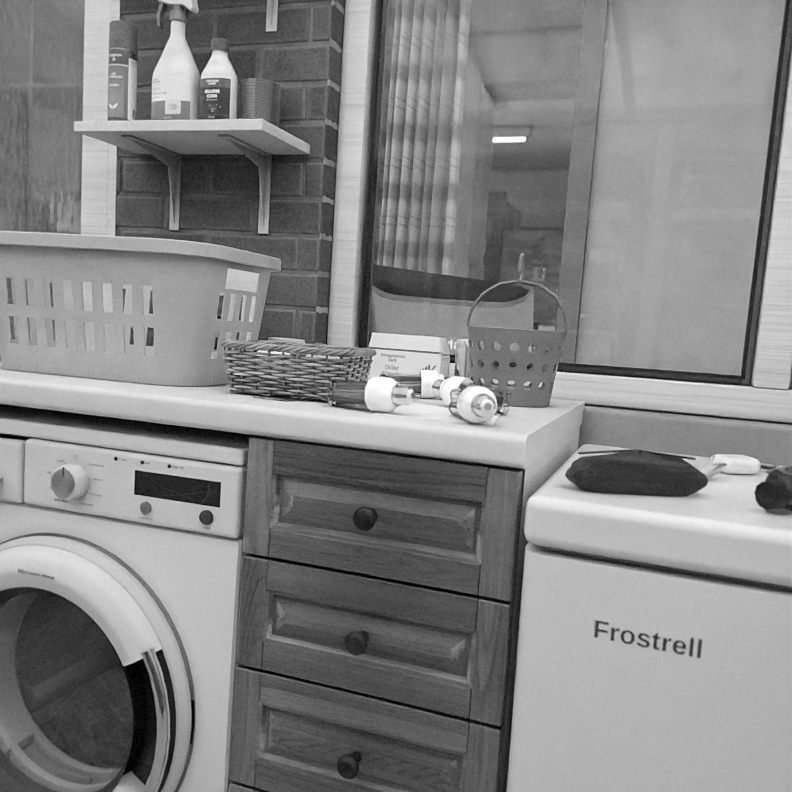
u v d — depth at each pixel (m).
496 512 0.971
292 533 1.071
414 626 1.029
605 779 0.895
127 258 1.231
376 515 1.023
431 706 1.019
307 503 1.062
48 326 1.500
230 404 1.083
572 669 0.899
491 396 1.014
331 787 1.077
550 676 0.908
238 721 1.120
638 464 0.940
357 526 1.000
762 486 0.894
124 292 1.846
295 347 1.155
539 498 0.900
